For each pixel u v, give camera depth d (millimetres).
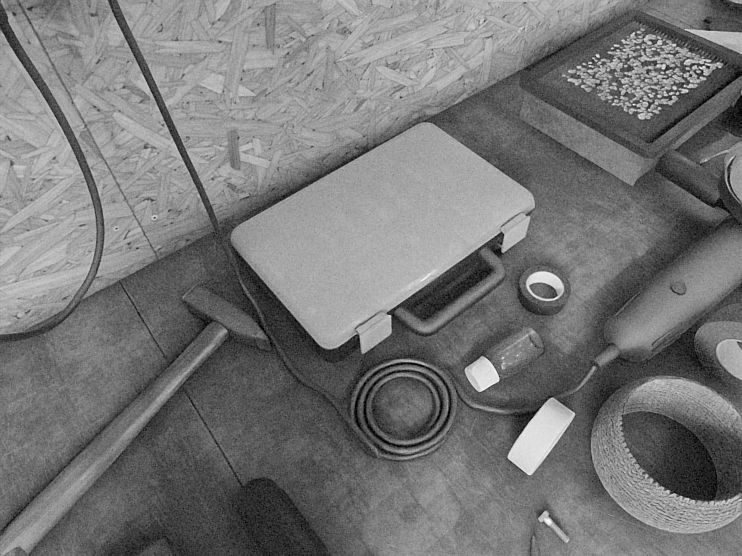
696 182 689
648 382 505
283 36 609
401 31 709
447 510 510
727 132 807
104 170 581
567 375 587
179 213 677
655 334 554
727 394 568
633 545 488
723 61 817
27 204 554
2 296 602
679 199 732
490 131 827
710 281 579
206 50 565
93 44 497
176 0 516
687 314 565
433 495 519
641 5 1025
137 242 667
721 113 833
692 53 833
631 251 683
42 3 454
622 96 756
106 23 492
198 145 632
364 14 657
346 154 793
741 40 913
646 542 489
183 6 524
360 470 535
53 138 528
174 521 513
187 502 523
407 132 832
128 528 511
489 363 564
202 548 499
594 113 760
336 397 581
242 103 632
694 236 693
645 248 685
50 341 634
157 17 516
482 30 802
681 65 818
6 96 481
